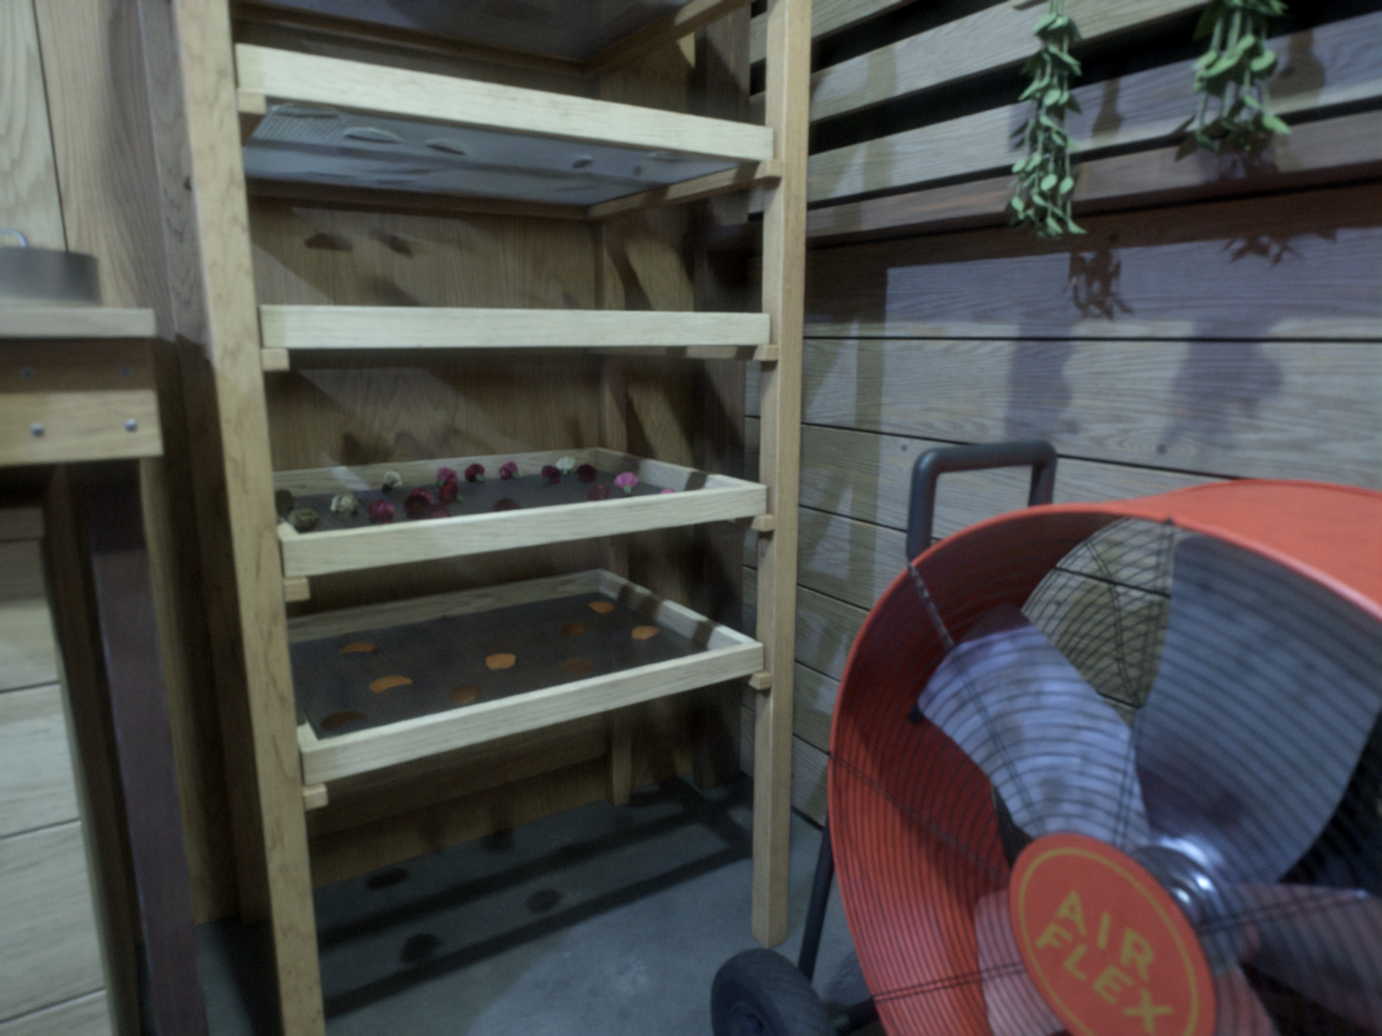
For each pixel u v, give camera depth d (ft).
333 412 4.255
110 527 2.269
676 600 5.540
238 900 4.402
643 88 4.837
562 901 4.510
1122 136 3.180
